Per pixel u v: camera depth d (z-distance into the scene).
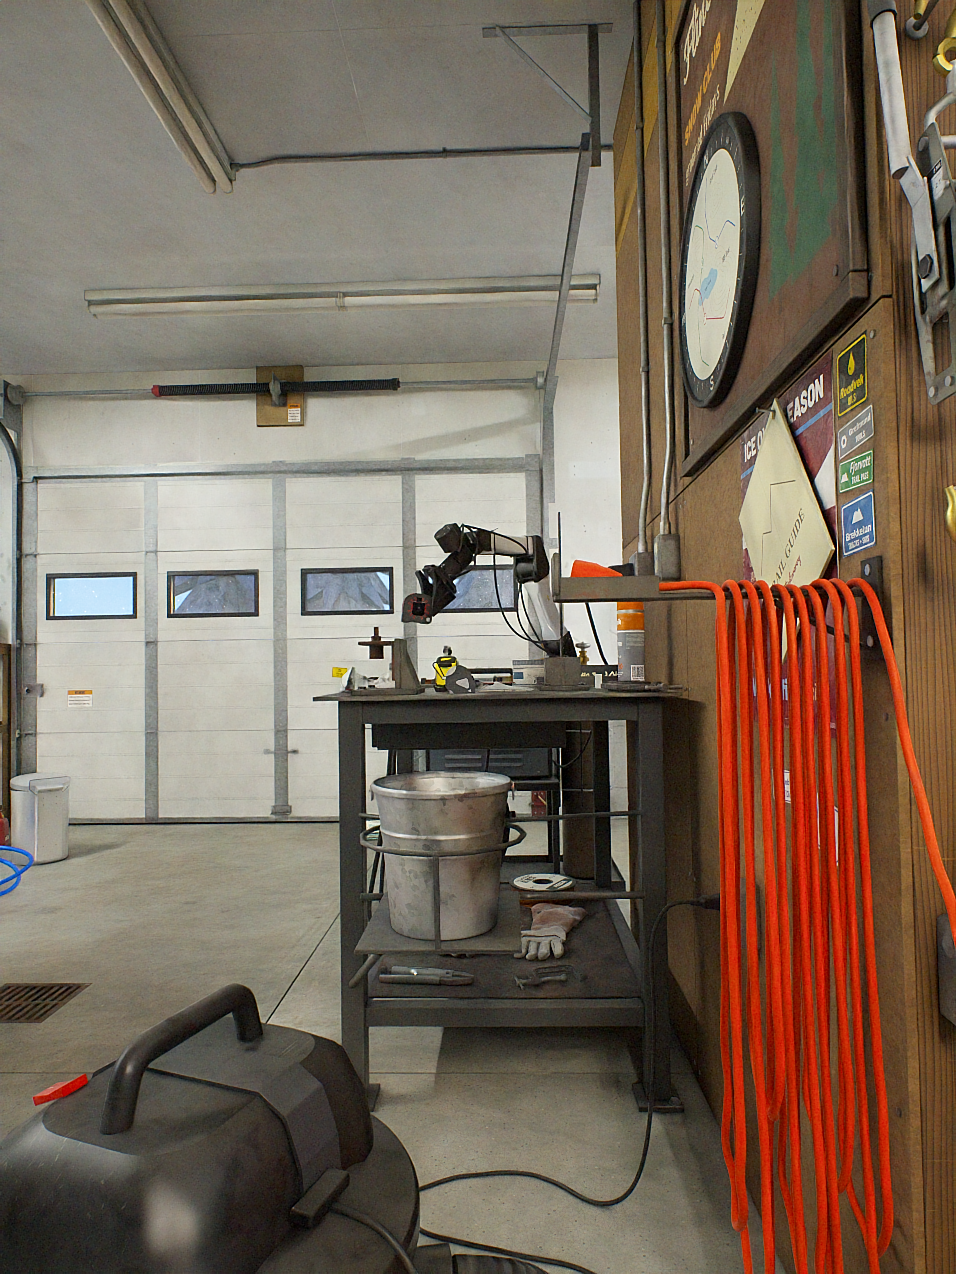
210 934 2.720
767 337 1.157
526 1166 1.438
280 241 3.365
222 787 4.652
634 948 1.969
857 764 0.799
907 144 0.774
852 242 0.857
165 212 3.138
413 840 1.352
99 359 4.610
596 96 2.265
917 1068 0.802
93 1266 0.558
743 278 1.202
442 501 4.666
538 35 2.278
